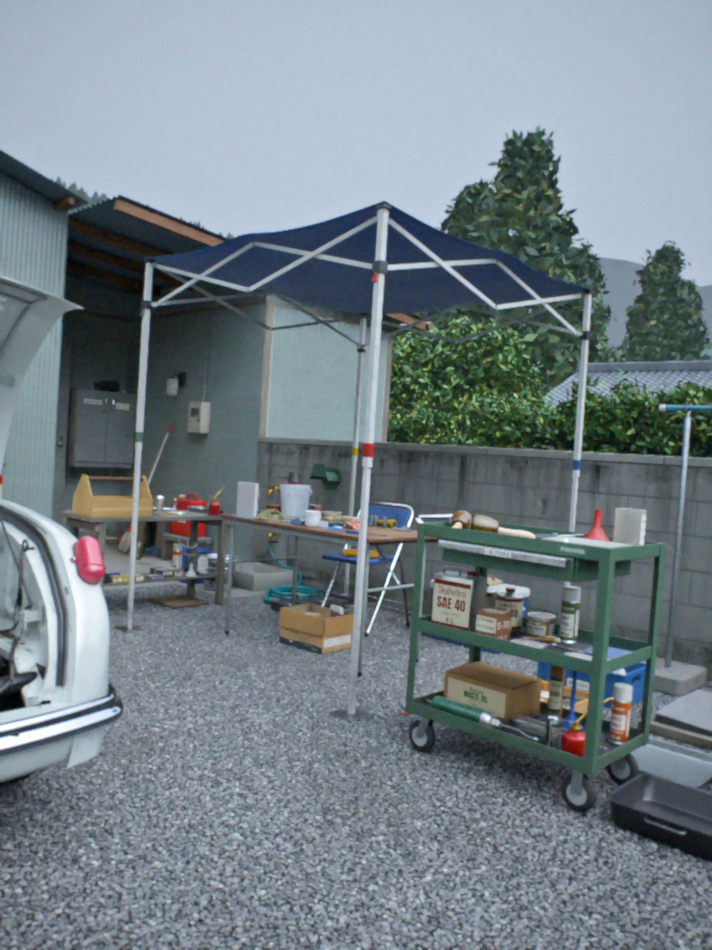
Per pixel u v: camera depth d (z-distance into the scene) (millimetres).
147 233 6252
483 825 2345
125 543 7563
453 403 15366
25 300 2042
